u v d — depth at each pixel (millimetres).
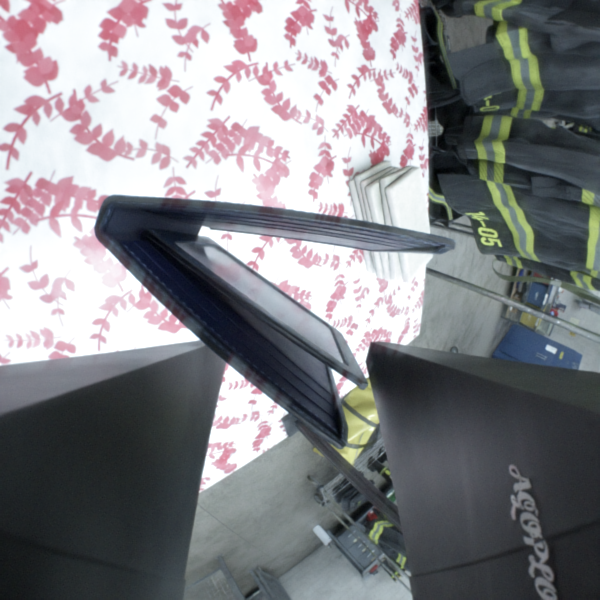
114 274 266
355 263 488
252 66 266
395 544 1787
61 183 203
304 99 320
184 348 69
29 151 175
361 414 2117
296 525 2894
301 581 3488
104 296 266
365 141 405
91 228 236
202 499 1714
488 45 473
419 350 74
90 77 182
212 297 100
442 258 2510
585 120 599
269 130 311
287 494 2405
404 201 380
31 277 211
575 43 352
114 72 192
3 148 160
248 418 466
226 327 90
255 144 308
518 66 489
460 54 534
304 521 2981
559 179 535
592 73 379
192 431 64
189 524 55
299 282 427
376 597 3121
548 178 548
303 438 2161
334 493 2416
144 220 93
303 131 338
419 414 58
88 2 151
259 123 300
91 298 257
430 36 791
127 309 287
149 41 196
